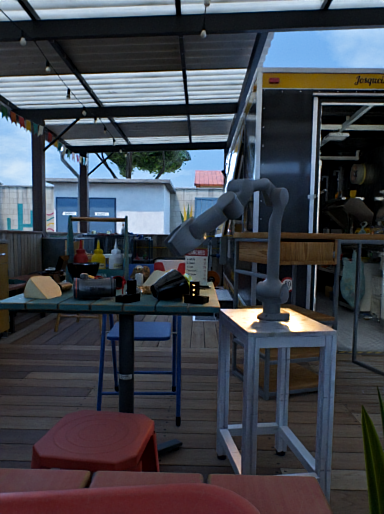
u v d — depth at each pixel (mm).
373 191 5895
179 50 4029
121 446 969
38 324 4339
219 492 296
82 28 3353
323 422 1371
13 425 2035
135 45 4049
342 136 4512
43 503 284
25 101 5574
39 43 3932
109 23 3346
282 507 317
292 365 2857
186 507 291
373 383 2709
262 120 3354
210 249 7806
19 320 4526
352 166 6409
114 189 12490
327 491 1395
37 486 339
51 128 6910
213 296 1450
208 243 7669
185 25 3335
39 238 5620
